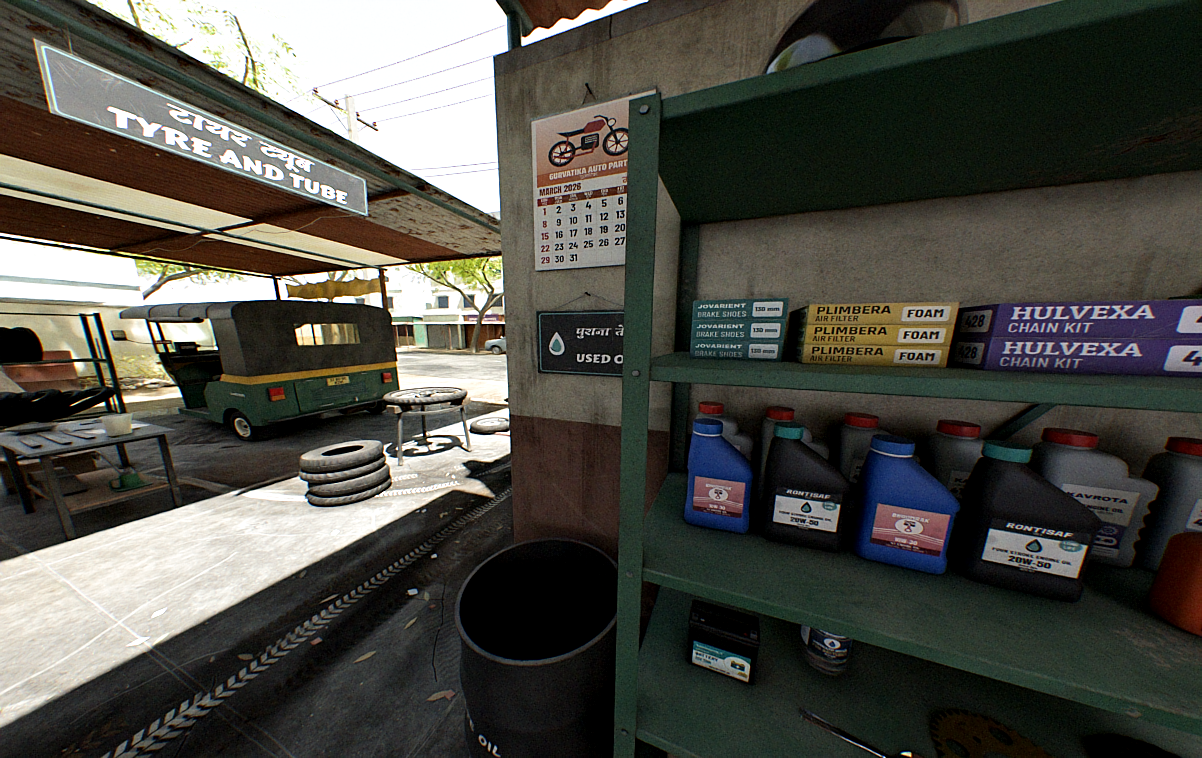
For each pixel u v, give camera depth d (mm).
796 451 504
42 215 2752
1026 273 552
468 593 754
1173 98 326
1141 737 522
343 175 1667
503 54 809
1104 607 410
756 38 627
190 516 1815
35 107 1441
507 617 899
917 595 427
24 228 3070
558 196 813
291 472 2391
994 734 524
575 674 605
